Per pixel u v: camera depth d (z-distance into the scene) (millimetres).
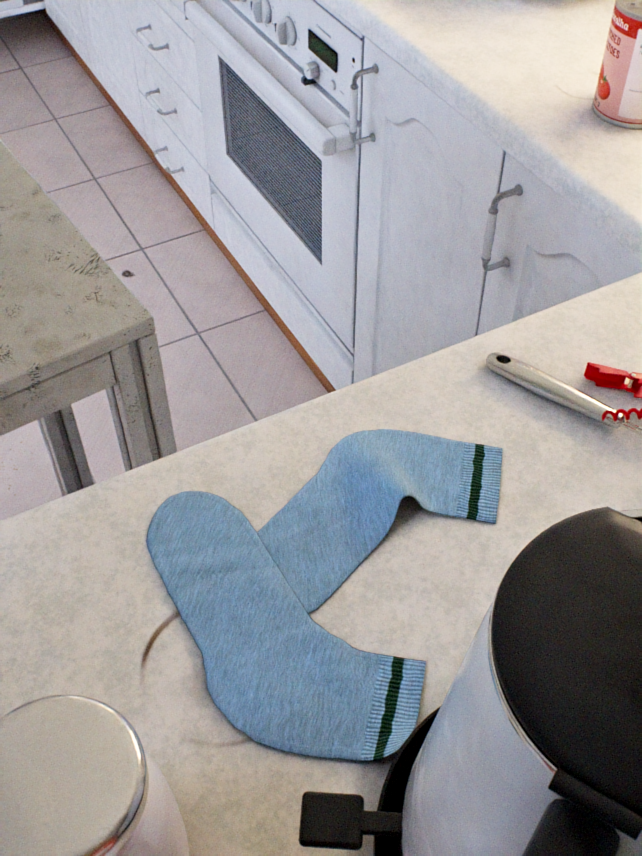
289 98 1352
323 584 583
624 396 692
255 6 1400
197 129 1907
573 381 702
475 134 1049
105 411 1917
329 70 1305
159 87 2034
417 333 1354
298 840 447
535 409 683
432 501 625
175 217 2355
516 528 613
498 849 340
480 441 663
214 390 1956
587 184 874
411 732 513
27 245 806
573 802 282
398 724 521
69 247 804
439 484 635
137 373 783
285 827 488
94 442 1862
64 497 633
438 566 594
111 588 584
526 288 1076
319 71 1330
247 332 2073
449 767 365
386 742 512
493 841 341
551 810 296
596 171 886
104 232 2315
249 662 546
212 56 1680
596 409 667
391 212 1293
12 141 2591
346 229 1438
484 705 324
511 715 304
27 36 3004
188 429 1884
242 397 1943
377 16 1101
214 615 568
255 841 483
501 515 620
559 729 292
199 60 1747
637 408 684
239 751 515
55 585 585
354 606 575
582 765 286
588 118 949
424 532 612
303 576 587
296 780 504
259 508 625
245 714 525
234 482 639
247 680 538
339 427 672
